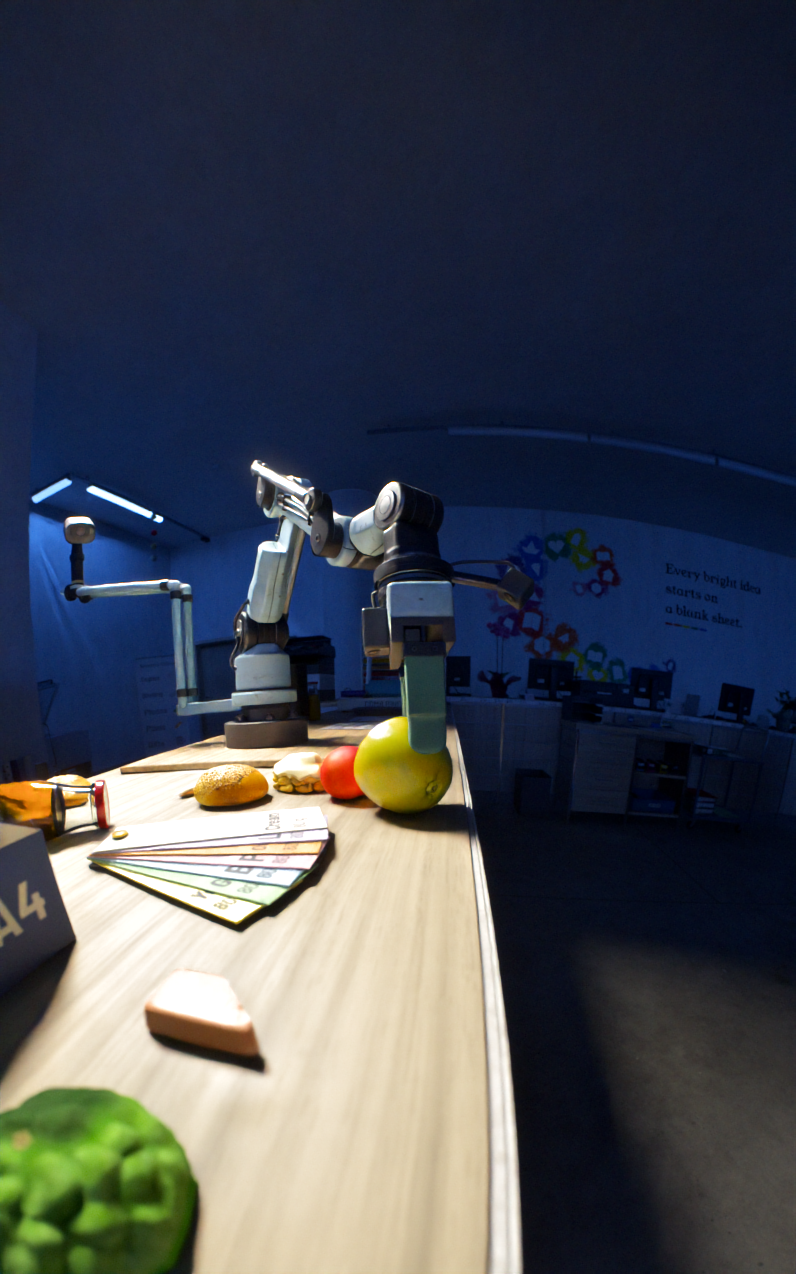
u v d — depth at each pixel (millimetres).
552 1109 908
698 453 2546
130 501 4037
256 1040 118
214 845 259
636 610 5368
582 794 2979
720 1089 837
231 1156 86
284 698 690
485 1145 88
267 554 539
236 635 656
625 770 2836
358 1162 86
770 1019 1019
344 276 1312
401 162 660
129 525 4943
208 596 6589
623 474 3527
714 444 2400
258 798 396
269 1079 111
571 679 3432
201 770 584
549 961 1512
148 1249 54
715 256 788
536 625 5851
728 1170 617
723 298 993
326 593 5571
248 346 1880
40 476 2929
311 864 236
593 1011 1231
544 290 1296
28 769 2263
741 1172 600
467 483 4504
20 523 1783
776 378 1379
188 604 712
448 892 220
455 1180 80
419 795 323
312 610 6422
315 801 398
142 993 144
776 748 2842
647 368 1755
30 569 3678
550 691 3431
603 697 3121
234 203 800
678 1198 598
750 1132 686
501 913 1872
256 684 670
